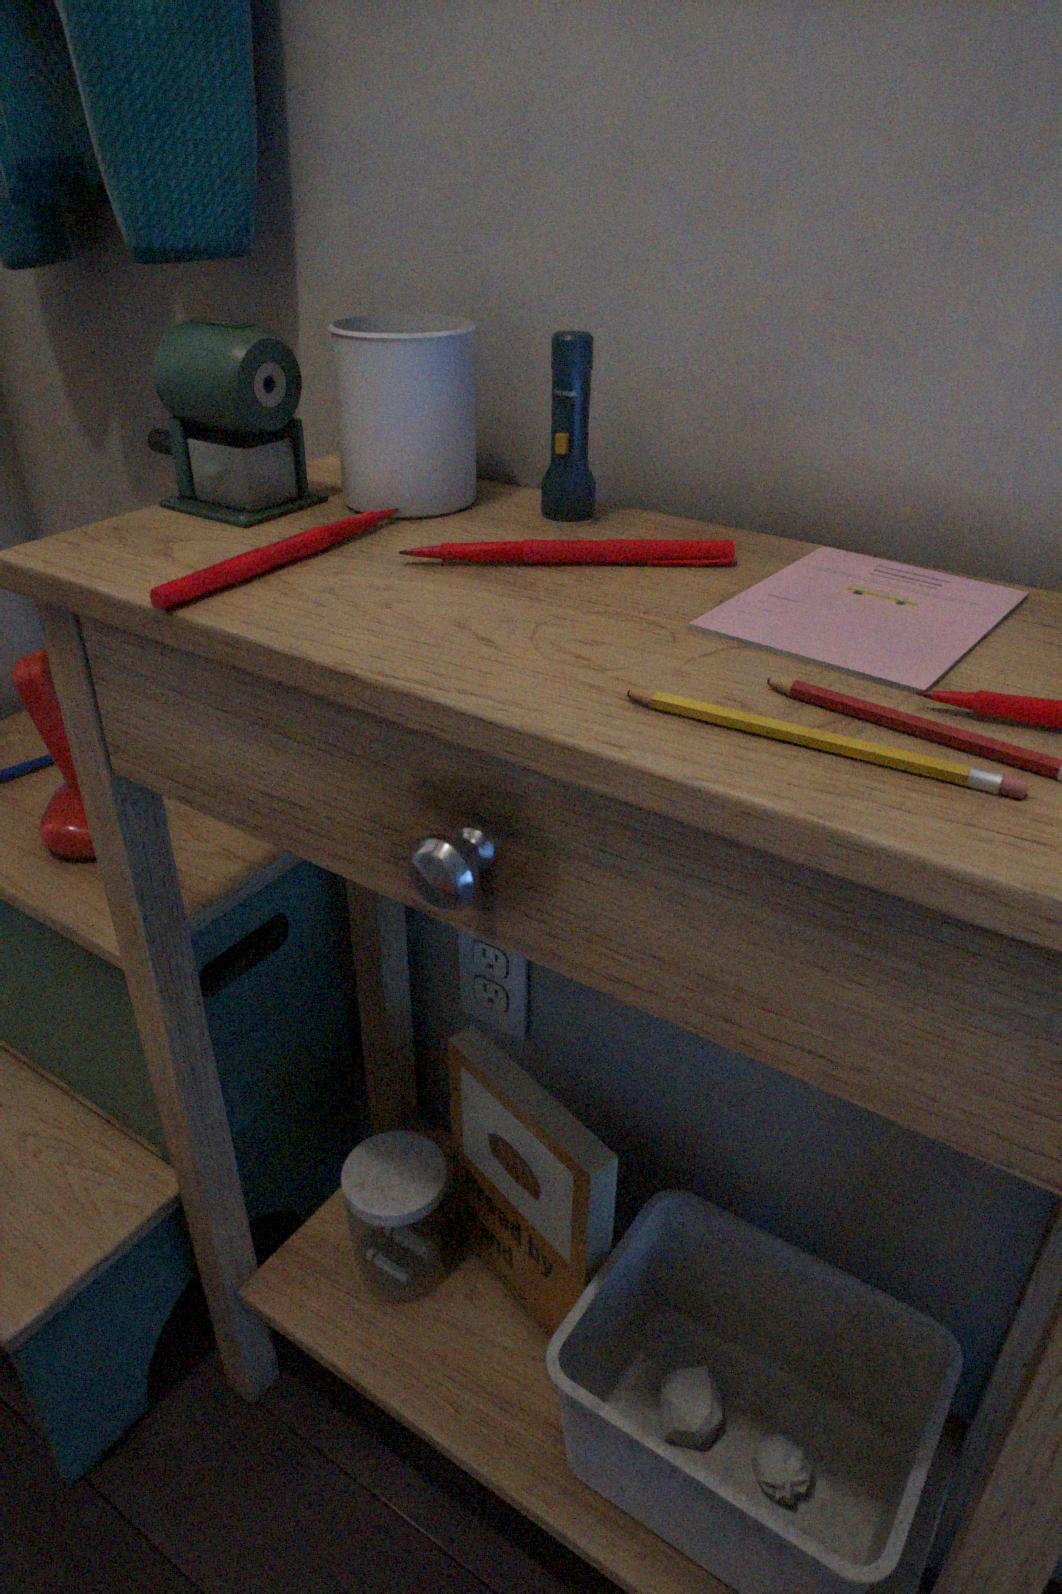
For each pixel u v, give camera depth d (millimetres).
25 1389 824
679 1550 711
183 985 716
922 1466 636
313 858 534
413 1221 815
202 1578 832
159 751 573
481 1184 844
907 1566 705
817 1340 777
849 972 379
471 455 622
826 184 520
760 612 490
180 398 591
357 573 536
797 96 511
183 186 645
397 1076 989
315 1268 889
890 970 369
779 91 514
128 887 656
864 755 374
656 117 551
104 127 617
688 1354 825
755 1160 843
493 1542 856
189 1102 755
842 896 367
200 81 625
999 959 343
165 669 537
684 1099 859
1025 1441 426
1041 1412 414
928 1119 387
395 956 926
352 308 712
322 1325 846
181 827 882
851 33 488
